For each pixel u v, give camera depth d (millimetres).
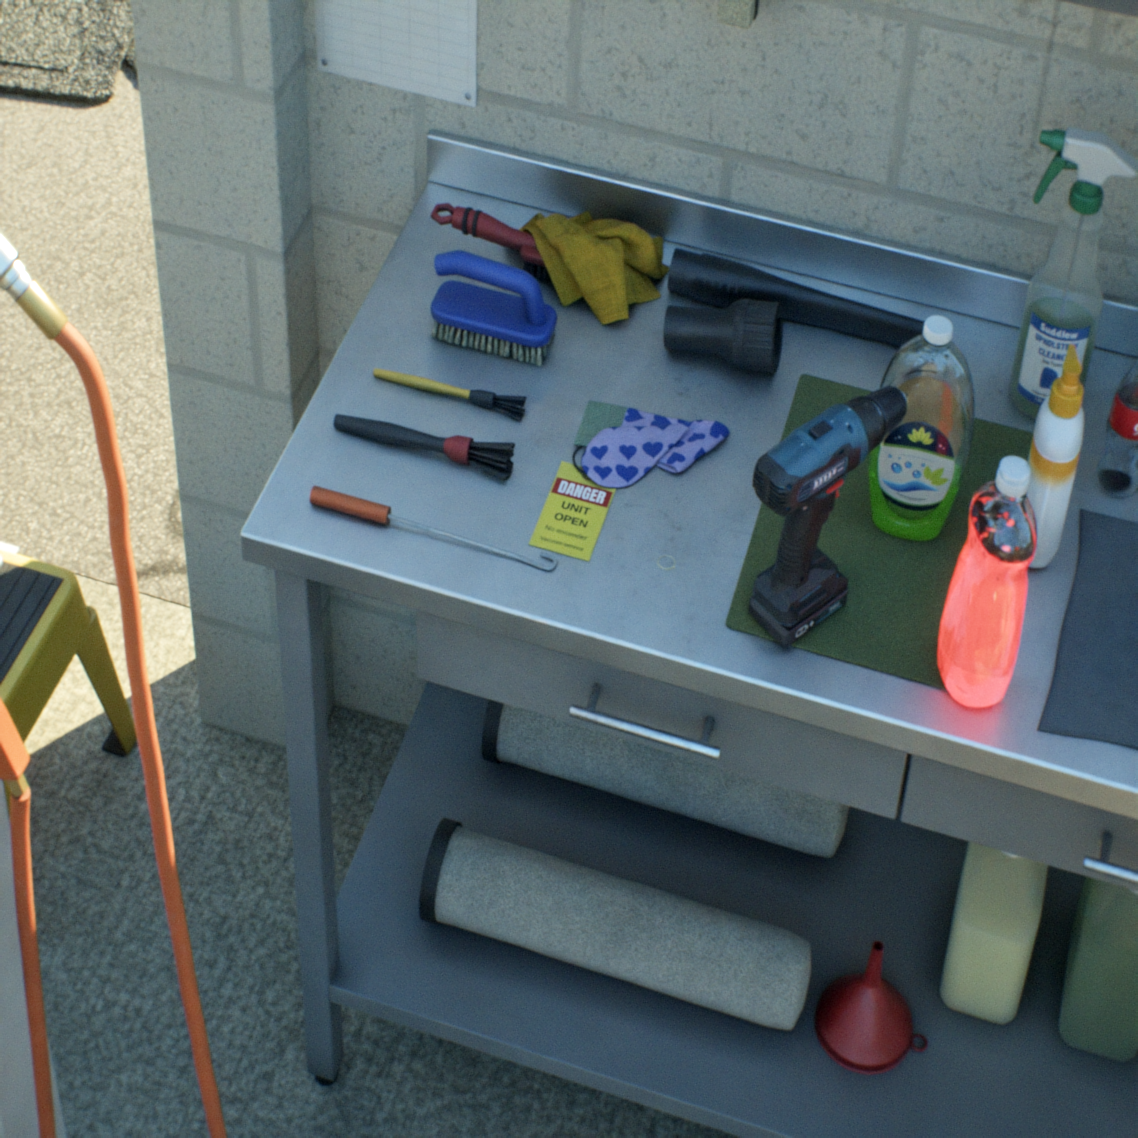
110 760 3287
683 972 2728
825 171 2558
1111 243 2495
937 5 2393
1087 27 2354
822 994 2790
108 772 3271
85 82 4453
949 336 2183
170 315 2875
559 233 2579
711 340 2483
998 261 2555
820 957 2848
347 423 2398
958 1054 2757
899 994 2781
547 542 2304
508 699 2366
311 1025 2847
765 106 2533
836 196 2573
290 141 2702
